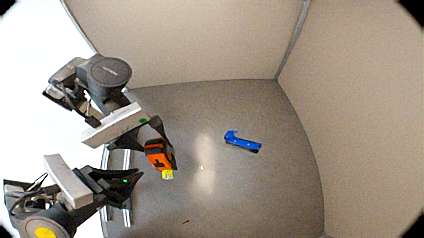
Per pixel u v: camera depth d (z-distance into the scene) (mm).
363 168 261
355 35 201
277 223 383
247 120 690
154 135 667
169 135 664
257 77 861
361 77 258
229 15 418
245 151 597
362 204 203
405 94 121
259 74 830
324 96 461
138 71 733
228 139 612
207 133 660
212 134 656
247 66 756
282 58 676
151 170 563
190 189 509
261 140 622
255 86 832
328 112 452
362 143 285
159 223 411
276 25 453
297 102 675
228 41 571
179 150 616
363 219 158
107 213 406
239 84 847
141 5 323
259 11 384
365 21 130
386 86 177
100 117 447
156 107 772
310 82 532
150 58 646
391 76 150
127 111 137
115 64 138
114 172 189
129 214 412
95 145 129
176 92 833
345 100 352
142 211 444
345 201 286
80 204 74
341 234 198
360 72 255
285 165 541
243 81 863
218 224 408
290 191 467
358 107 299
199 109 746
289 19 405
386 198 125
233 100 771
